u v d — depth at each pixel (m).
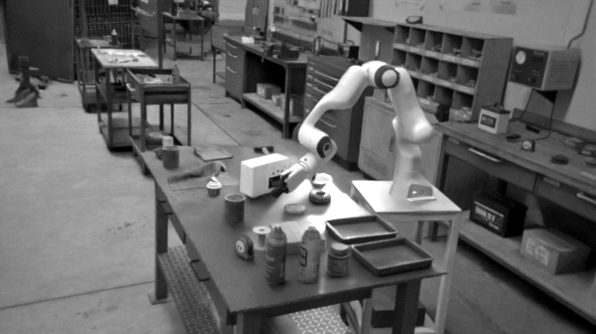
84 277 3.488
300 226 2.206
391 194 2.700
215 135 6.566
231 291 1.826
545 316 3.433
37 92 7.615
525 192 4.329
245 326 1.833
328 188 2.760
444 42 4.586
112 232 4.067
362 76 2.401
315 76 6.059
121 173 5.191
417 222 2.993
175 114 7.358
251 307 1.748
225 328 2.492
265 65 7.907
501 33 4.438
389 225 2.309
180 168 2.893
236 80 8.033
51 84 8.477
